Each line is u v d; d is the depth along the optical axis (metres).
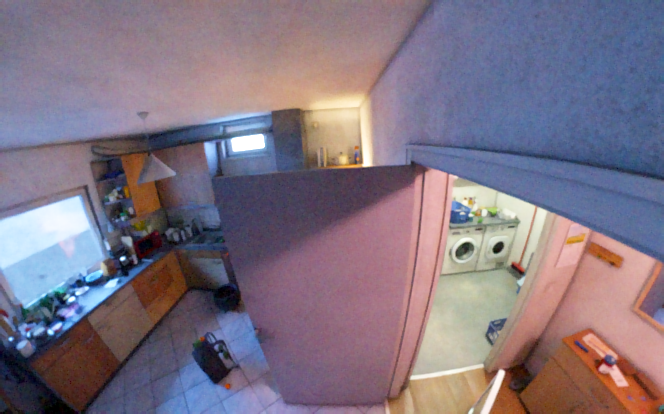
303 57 0.876
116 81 0.680
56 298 1.200
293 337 1.100
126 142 2.316
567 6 0.135
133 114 1.280
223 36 0.586
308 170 0.788
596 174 0.144
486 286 2.551
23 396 0.711
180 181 2.578
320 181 0.798
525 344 1.308
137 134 2.197
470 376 1.449
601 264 0.850
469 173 0.416
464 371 1.510
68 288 1.475
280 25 0.578
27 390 0.764
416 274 0.956
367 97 1.824
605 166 0.142
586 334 0.829
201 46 0.619
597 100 0.138
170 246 2.631
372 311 1.002
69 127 1.055
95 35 0.358
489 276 2.741
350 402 1.371
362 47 0.794
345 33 0.666
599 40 0.115
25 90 0.416
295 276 0.949
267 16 0.515
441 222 0.977
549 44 0.179
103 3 0.270
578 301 0.989
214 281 2.782
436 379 1.502
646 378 0.408
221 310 2.545
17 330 0.746
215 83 1.063
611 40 0.103
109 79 0.638
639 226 0.102
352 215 0.837
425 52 0.567
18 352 0.707
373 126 1.661
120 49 0.472
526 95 0.244
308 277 0.947
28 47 0.260
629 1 0.071
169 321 2.277
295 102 1.951
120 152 2.103
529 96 0.238
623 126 0.116
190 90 1.090
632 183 0.106
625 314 0.642
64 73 0.453
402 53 0.773
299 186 0.809
